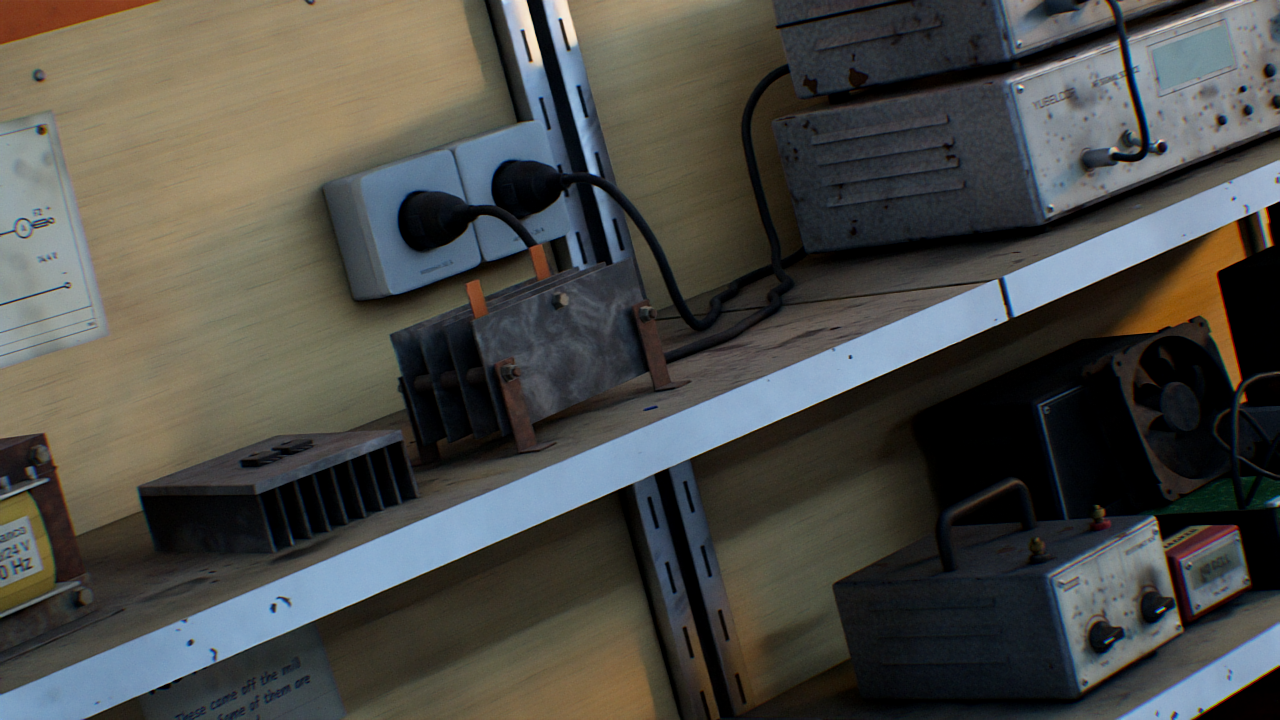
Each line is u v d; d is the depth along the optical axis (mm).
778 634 2399
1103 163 2165
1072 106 2175
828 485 2444
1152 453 2394
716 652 2339
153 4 2072
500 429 1843
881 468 2483
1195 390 2452
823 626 2431
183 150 2081
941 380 2534
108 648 1583
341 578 1667
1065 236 2132
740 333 2078
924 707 2226
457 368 1852
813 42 2288
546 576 2256
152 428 2051
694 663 2321
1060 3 2177
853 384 1924
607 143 2322
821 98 2468
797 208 2326
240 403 2097
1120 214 2167
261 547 1740
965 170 2189
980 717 2163
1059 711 2125
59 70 2022
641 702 2306
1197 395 2463
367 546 1680
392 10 2201
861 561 2462
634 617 2307
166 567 1778
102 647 1590
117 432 2033
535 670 2244
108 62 2047
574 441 1835
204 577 1713
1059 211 2160
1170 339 2450
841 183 2284
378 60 2190
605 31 2328
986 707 2183
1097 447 2425
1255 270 2508
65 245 2016
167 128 2073
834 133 2274
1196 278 2755
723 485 2373
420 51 2215
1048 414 2392
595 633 2282
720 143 2395
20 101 2002
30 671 1576
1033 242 2144
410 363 1886
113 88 2048
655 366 1939
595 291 1916
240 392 2097
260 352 2110
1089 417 2421
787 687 2402
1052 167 2158
